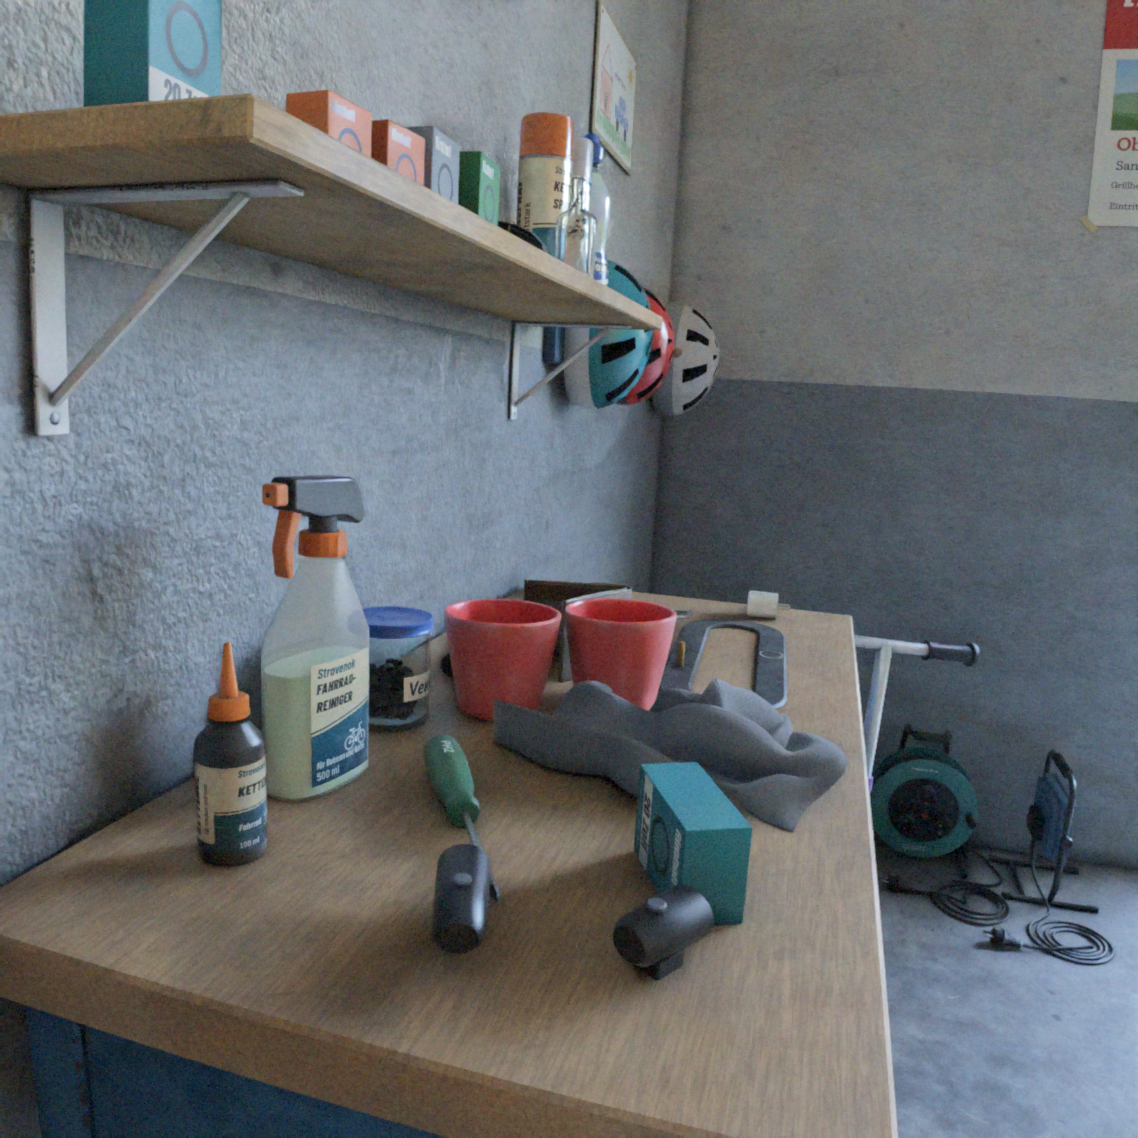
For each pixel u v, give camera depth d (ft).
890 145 7.391
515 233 3.110
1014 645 7.763
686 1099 1.270
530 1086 1.281
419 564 3.532
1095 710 7.660
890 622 8.025
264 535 2.517
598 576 6.481
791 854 2.010
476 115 3.614
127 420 1.976
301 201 1.679
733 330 7.988
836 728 2.832
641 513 7.863
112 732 2.027
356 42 2.707
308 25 2.459
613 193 5.857
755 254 7.825
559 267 2.700
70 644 1.886
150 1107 1.657
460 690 2.758
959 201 7.315
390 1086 1.340
